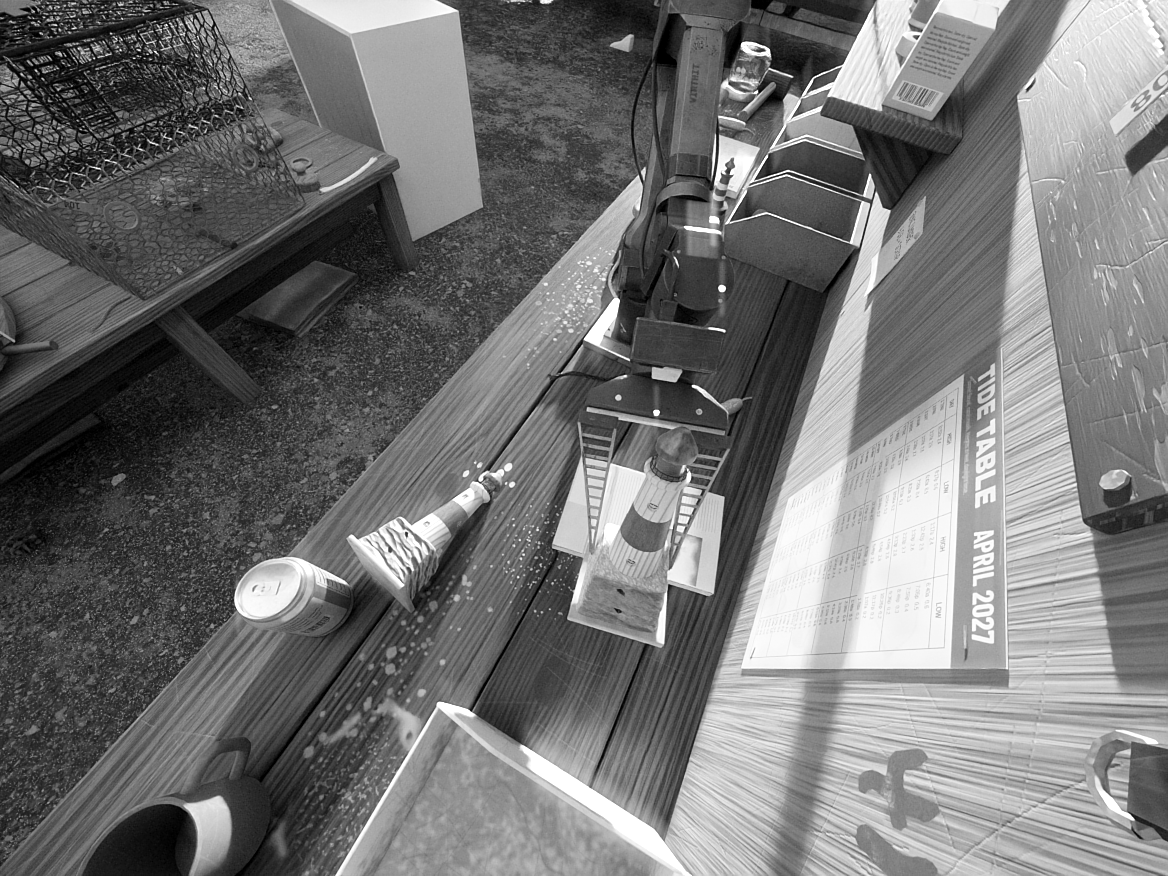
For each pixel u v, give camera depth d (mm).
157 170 1511
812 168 1016
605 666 480
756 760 322
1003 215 353
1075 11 404
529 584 518
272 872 372
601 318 743
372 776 411
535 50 3697
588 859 392
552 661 477
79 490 1397
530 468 599
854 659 268
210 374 1470
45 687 1126
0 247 1250
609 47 3902
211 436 1540
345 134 1966
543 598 511
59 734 1080
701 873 321
